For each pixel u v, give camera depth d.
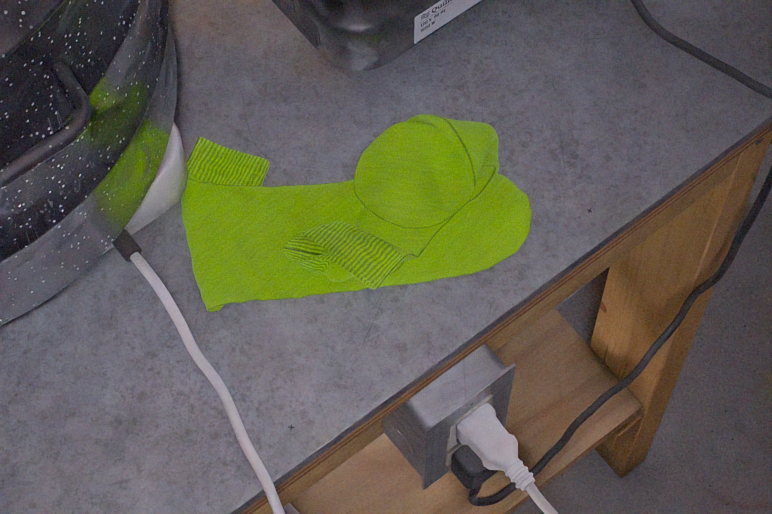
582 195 1.067
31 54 0.760
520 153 1.080
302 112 1.094
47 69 0.781
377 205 1.047
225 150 1.077
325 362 1.019
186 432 1.000
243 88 1.102
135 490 0.985
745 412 1.920
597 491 1.880
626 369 1.673
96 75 0.825
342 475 1.660
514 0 1.131
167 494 0.983
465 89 1.101
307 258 1.015
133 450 0.995
